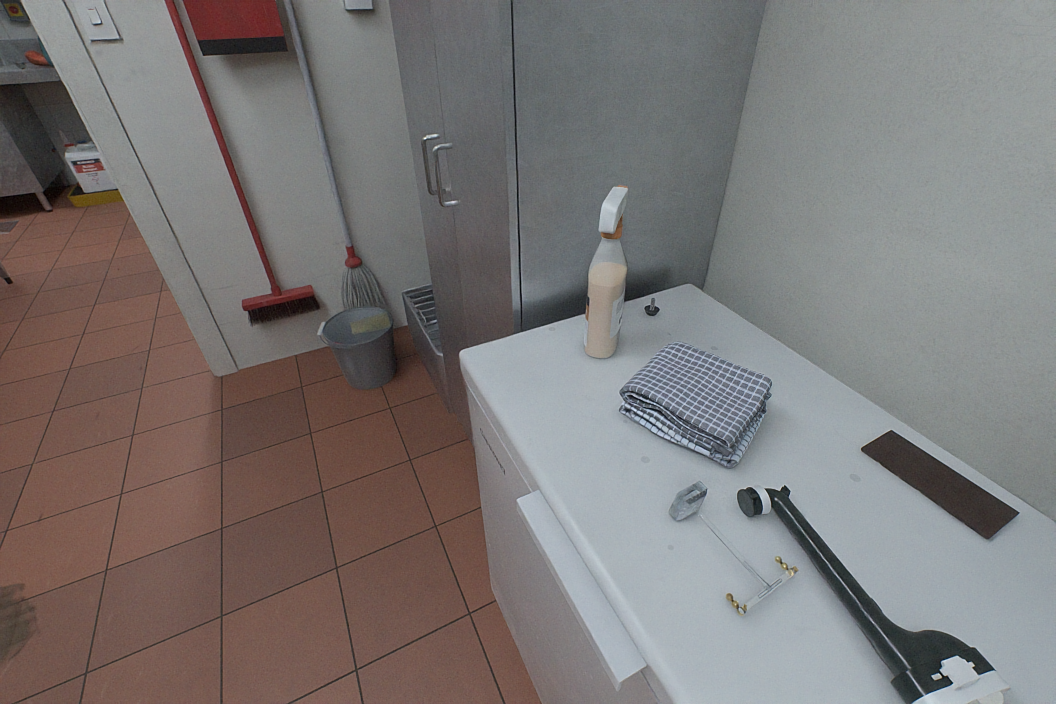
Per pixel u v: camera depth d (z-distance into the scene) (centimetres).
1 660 127.1
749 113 95.1
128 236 333.7
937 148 69.7
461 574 144.3
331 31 171.3
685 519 61.5
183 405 201.9
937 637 47.4
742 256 106.3
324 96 180.4
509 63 72.1
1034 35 58.2
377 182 204.6
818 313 93.7
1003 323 68.5
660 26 79.4
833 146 82.5
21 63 332.3
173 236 180.9
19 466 177.3
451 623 133.4
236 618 134.9
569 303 102.3
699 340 91.5
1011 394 69.9
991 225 66.7
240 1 149.4
